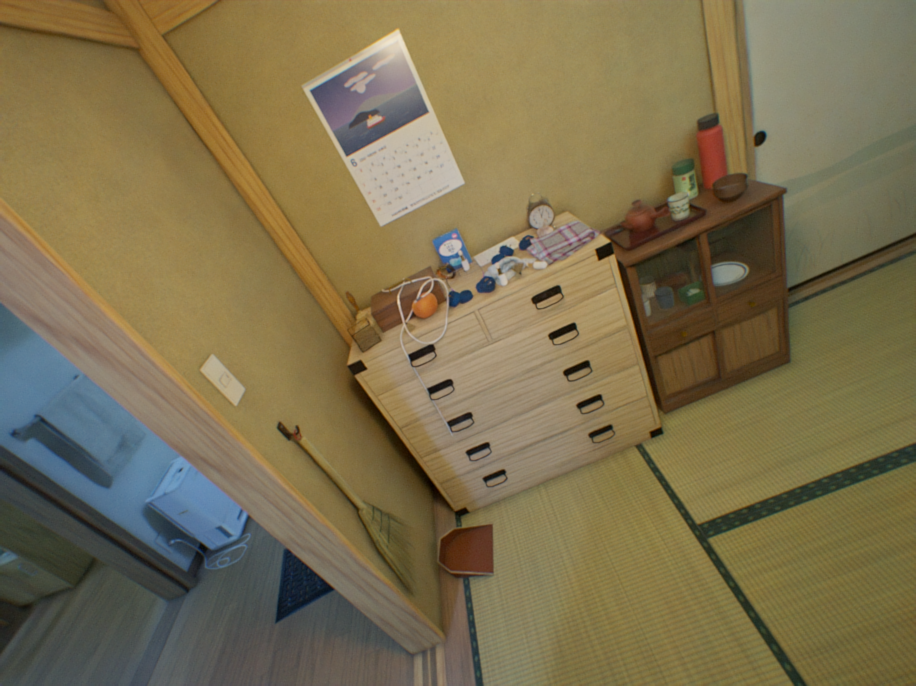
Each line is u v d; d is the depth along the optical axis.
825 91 1.702
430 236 1.735
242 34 1.349
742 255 1.804
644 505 1.626
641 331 1.683
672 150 1.675
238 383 1.084
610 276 1.431
